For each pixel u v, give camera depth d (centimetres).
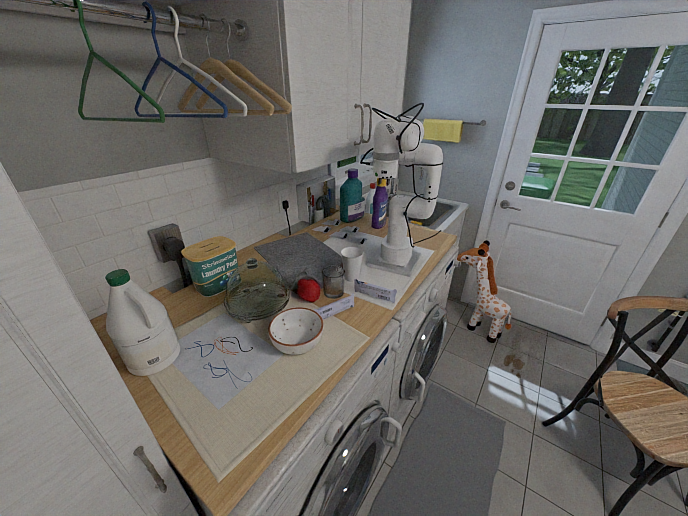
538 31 168.7
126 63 85.8
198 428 65.7
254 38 79.7
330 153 101.8
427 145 101.2
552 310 226.9
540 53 172.9
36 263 35.6
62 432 44.0
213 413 68.7
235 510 56.3
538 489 142.4
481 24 183.2
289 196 155.3
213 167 116.1
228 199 125.7
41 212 79.6
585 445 160.1
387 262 124.4
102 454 49.7
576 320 219.8
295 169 90.7
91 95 81.6
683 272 174.5
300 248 139.2
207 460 60.0
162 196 103.7
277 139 89.7
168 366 80.3
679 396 135.9
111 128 87.3
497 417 173.6
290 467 64.9
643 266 183.3
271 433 64.8
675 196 164.1
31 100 72.9
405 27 117.4
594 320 212.7
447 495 139.7
